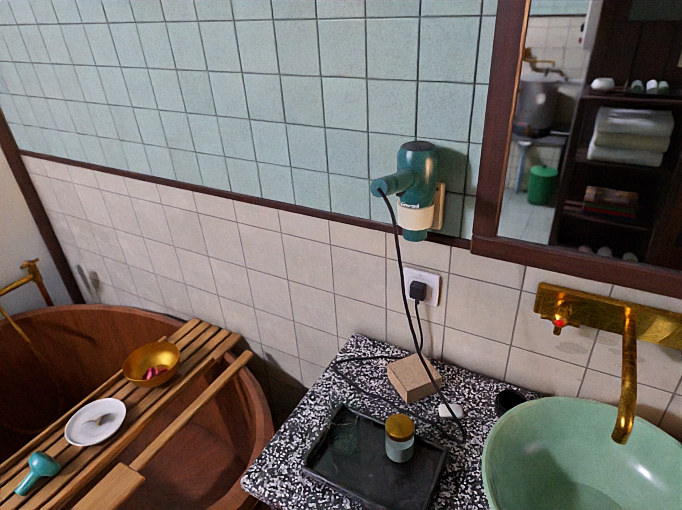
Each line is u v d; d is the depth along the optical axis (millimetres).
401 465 855
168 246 1462
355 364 1095
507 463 789
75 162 1482
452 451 882
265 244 1222
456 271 960
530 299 905
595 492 783
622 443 646
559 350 929
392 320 1124
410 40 781
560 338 914
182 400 1788
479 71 750
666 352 820
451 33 743
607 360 886
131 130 1275
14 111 1536
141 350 1367
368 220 1007
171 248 1459
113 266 1716
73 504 1559
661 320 777
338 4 812
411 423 842
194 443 1743
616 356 872
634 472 775
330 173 1009
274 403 1616
